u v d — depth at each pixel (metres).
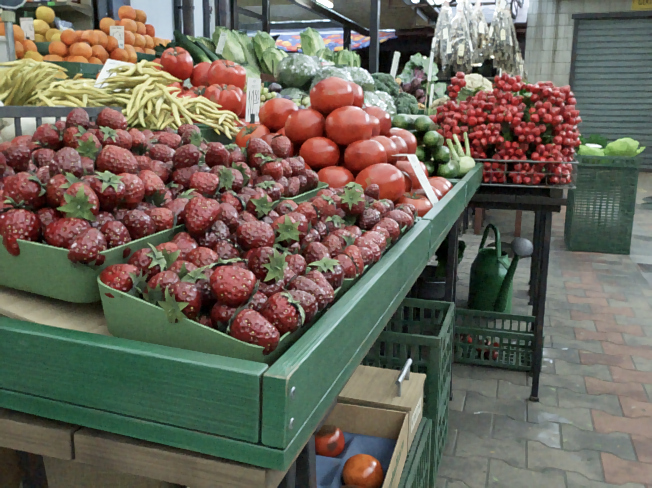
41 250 0.449
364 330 0.571
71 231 0.461
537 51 10.698
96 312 0.496
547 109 1.986
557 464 1.744
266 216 0.673
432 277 2.885
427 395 1.529
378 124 1.221
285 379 0.381
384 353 2.272
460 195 1.352
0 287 0.494
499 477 1.679
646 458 1.779
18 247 0.455
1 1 2.204
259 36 4.002
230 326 0.418
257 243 0.548
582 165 4.306
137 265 0.467
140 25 3.769
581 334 2.770
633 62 10.331
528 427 1.948
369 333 0.601
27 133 0.856
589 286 3.541
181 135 0.959
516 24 10.001
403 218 0.839
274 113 1.245
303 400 0.414
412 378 1.375
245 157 0.843
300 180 0.878
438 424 1.599
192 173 0.666
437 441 1.609
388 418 1.249
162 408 0.412
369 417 1.260
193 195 0.579
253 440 0.395
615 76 10.451
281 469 0.394
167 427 0.415
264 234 0.549
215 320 0.436
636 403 2.116
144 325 0.440
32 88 1.255
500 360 2.384
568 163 1.963
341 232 0.659
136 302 0.433
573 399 2.142
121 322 0.447
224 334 0.415
